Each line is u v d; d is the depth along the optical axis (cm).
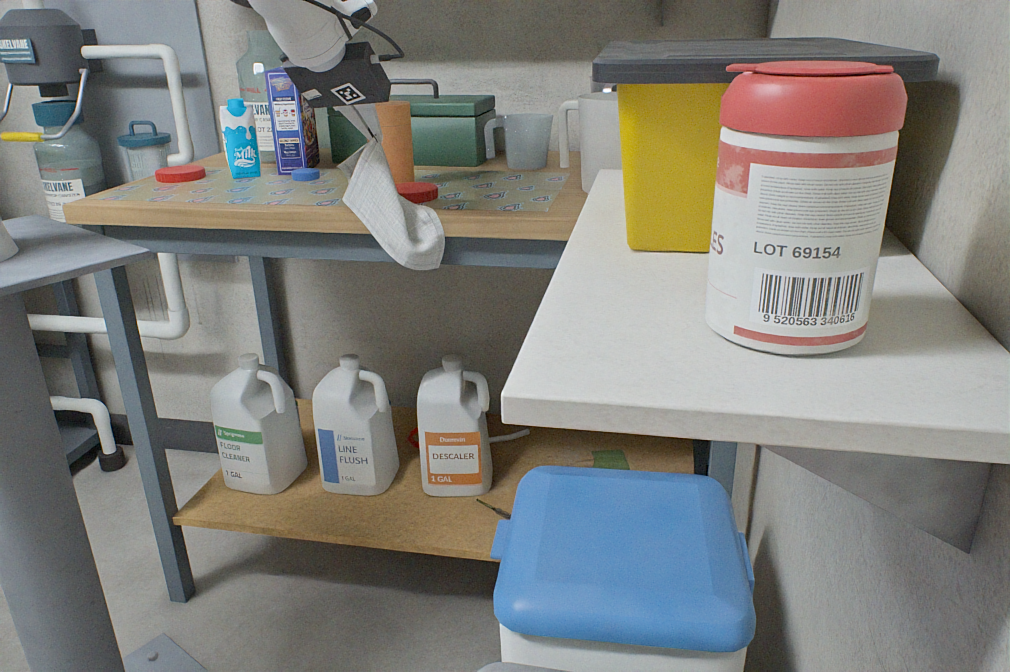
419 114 158.8
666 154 57.3
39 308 223.6
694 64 52.6
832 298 40.9
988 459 35.6
